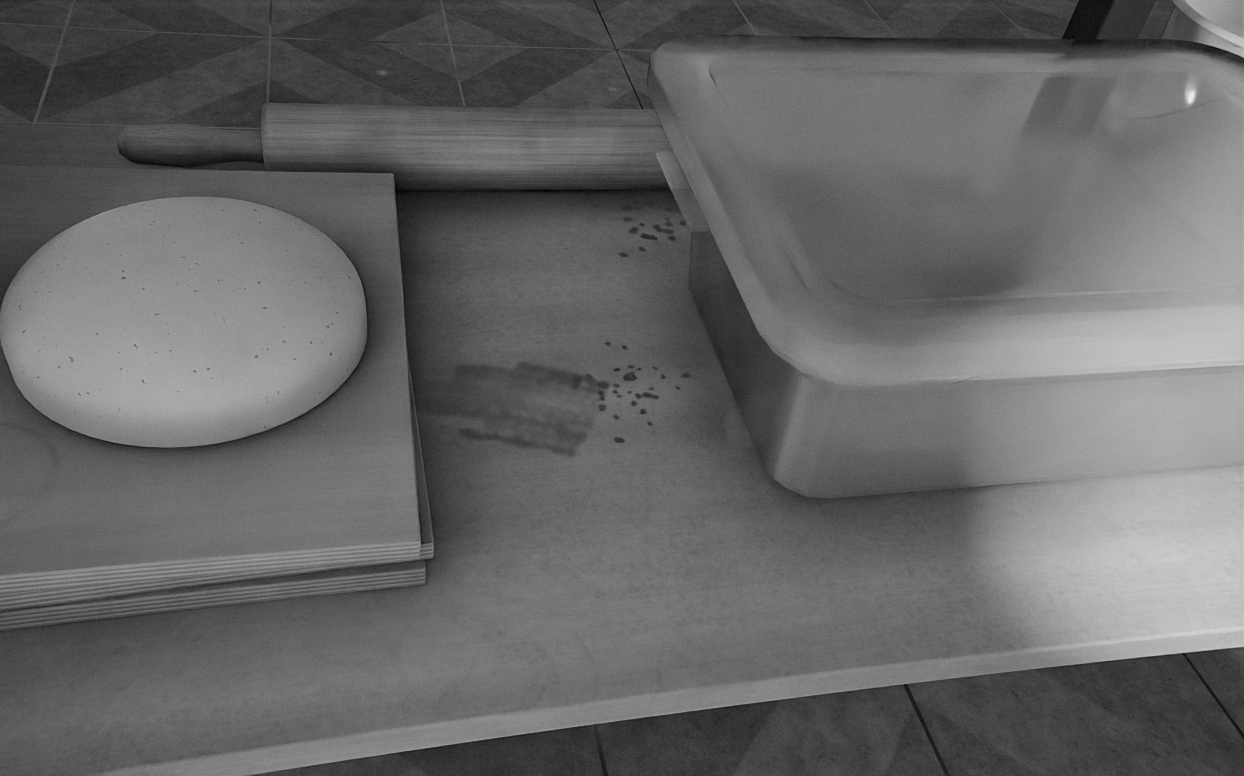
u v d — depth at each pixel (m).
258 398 0.473
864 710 0.704
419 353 0.599
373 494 0.472
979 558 0.537
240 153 0.677
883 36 1.545
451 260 0.668
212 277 0.485
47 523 0.441
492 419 0.567
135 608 0.450
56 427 0.479
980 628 0.504
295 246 0.519
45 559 0.428
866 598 0.509
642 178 0.732
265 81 1.223
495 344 0.613
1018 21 1.645
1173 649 0.527
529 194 0.737
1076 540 0.555
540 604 0.483
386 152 0.679
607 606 0.486
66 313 0.467
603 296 0.660
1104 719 0.724
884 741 0.689
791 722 0.690
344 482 0.475
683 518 0.532
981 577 0.528
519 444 0.556
